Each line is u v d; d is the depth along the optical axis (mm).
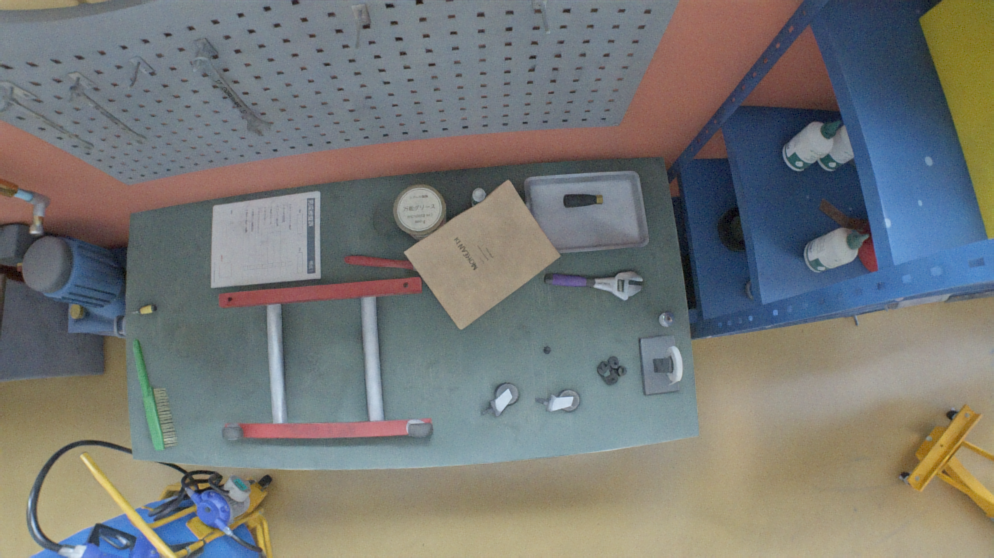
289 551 1788
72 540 1089
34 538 916
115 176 928
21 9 483
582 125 998
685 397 1130
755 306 908
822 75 816
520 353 1148
